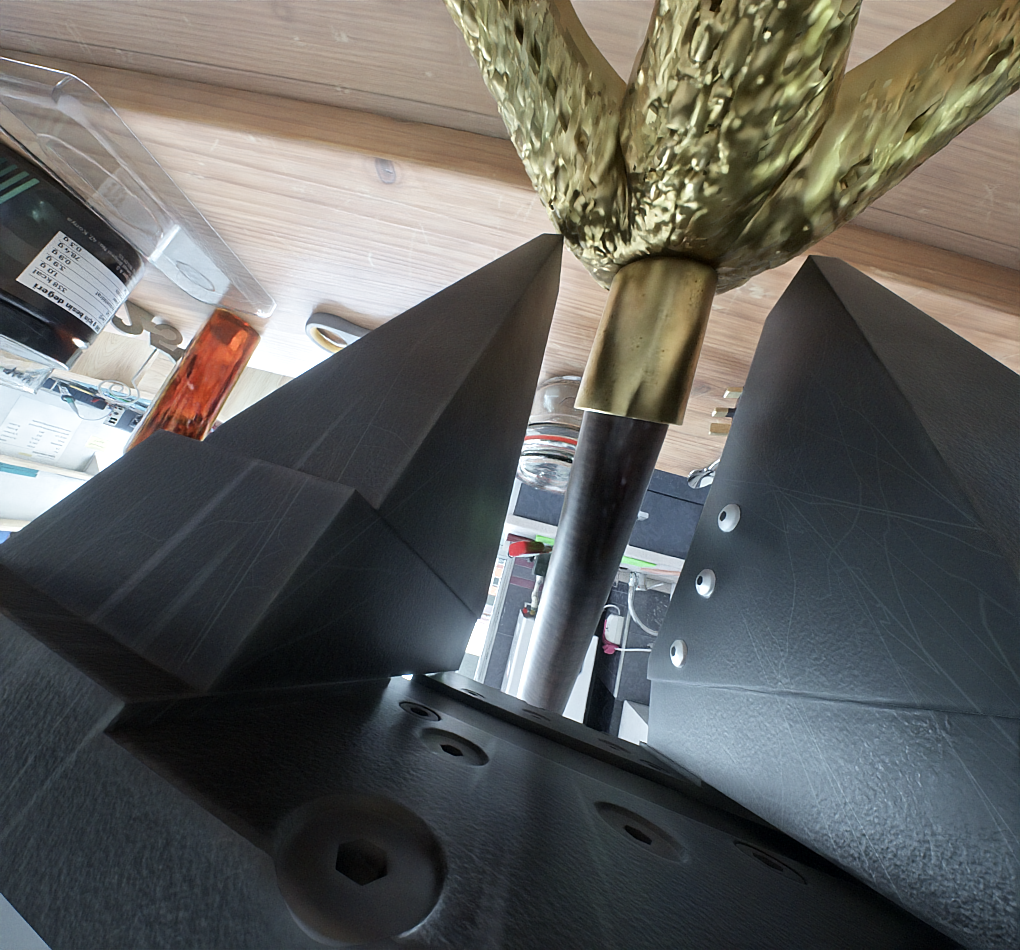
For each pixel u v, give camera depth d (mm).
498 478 57
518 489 815
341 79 123
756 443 50
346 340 241
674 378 55
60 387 1165
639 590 1124
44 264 170
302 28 111
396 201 138
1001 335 123
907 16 79
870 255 118
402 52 111
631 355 55
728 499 55
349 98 128
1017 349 126
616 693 1223
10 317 164
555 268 57
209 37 119
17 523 1245
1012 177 100
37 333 175
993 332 123
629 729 1123
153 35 122
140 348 1536
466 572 52
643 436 61
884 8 79
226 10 111
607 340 58
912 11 79
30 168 160
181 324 305
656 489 830
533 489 817
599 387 60
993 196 106
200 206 165
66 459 1404
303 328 259
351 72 120
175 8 113
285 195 148
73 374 1094
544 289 53
